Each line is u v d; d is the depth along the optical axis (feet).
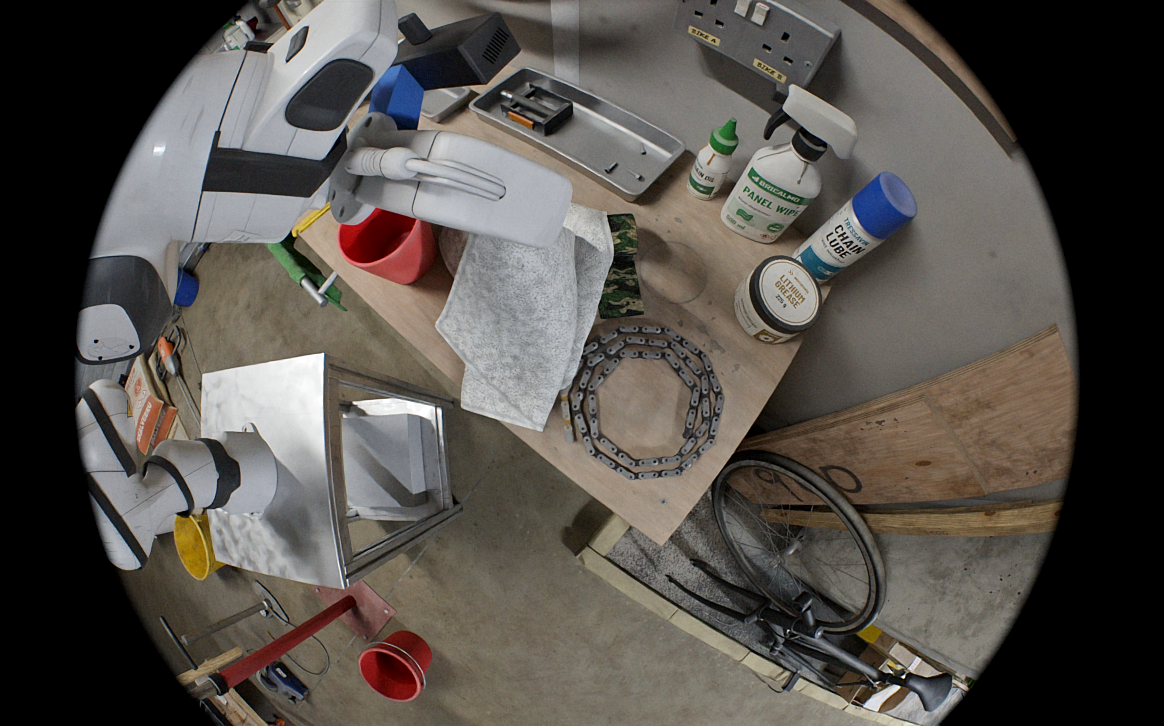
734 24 0.721
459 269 1.087
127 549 0.594
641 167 1.519
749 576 3.730
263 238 0.394
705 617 3.849
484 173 0.372
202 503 1.211
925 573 1.888
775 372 1.389
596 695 3.756
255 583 3.859
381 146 0.422
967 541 1.652
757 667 3.570
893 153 0.820
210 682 1.258
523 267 0.973
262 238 0.392
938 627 1.406
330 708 3.578
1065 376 0.556
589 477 1.334
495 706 3.715
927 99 0.553
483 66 0.407
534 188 0.465
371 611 3.898
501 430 4.286
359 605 3.906
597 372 1.391
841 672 3.604
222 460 1.371
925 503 2.326
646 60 1.196
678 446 1.349
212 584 3.838
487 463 4.229
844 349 1.909
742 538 3.999
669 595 3.905
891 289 1.301
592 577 4.026
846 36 0.589
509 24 1.347
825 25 0.568
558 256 1.050
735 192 1.288
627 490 1.327
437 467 3.739
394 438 3.456
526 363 1.279
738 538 4.000
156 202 0.207
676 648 3.861
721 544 3.993
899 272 1.195
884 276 1.283
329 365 1.948
